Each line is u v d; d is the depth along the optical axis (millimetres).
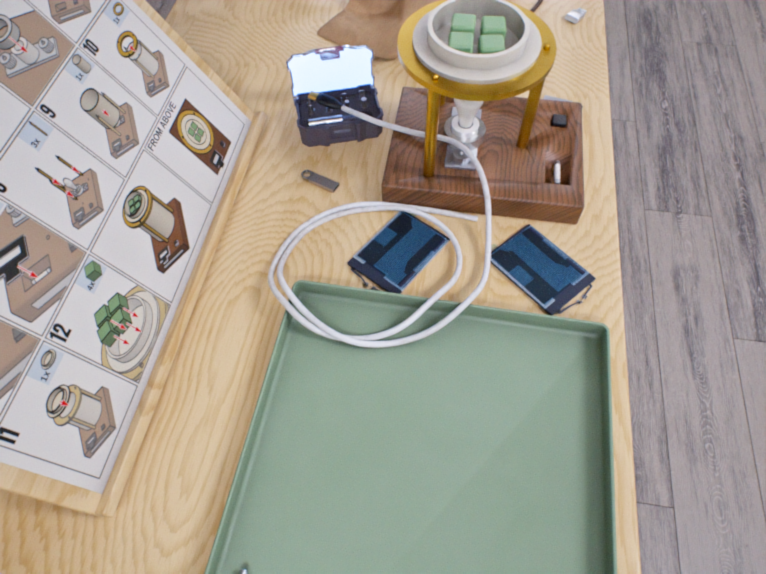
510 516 448
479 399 499
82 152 488
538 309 548
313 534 444
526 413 492
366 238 596
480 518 448
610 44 2110
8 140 440
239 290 565
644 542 1229
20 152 445
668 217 1686
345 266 578
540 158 610
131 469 464
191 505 460
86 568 437
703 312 1519
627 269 1594
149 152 544
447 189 590
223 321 547
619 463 471
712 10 2206
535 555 434
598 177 634
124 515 456
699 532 1238
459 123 605
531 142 623
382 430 486
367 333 534
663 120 1898
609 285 561
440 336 532
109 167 507
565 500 454
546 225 601
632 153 1823
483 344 526
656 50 2087
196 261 566
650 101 1947
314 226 600
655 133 1867
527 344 526
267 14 802
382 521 448
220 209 596
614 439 482
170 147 566
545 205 581
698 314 1516
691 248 1627
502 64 499
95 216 487
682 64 2044
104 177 501
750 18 2175
